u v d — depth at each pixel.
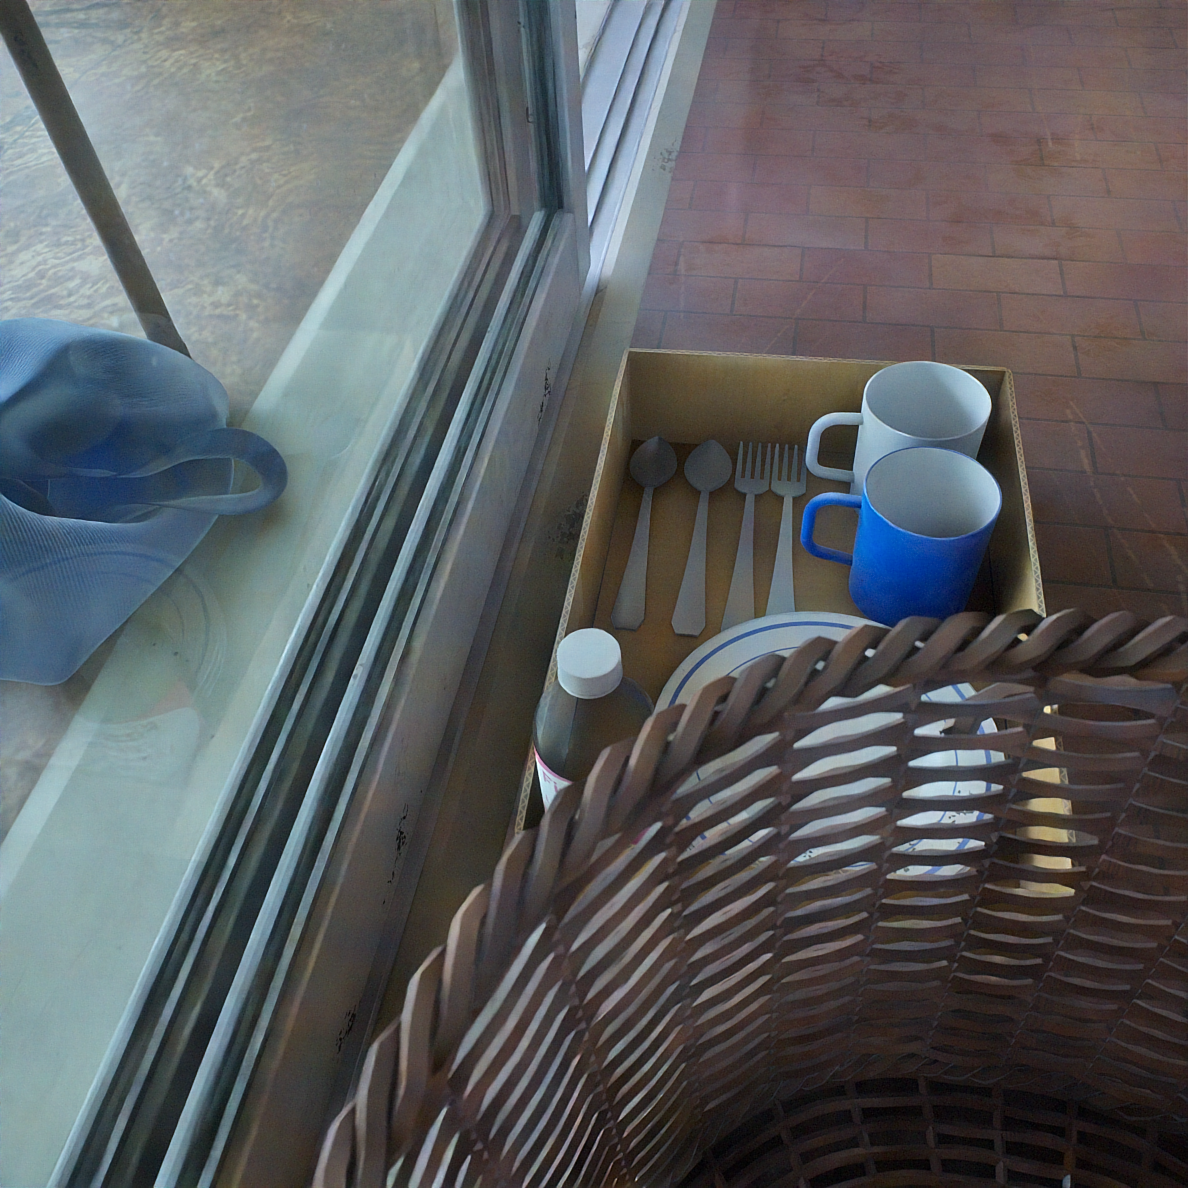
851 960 0.480
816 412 0.813
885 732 0.374
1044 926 0.450
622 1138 0.452
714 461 0.834
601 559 0.757
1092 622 0.358
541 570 0.771
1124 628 0.350
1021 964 0.473
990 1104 0.527
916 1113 0.535
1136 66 1.230
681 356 0.793
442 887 0.616
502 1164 0.348
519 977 0.317
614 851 0.333
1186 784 0.383
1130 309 0.941
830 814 0.395
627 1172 0.470
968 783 0.613
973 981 0.486
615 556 0.781
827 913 0.441
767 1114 0.539
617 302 0.976
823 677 0.346
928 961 0.579
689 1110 0.492
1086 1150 0.514
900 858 0.427
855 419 0.738
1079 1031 0.495
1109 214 1.038
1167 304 0.942
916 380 0.765
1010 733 0.380
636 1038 0.412
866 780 0.633
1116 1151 0.519
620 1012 0.387
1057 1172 0.509
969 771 0.391
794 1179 0.513
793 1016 0.499
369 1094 0.268
